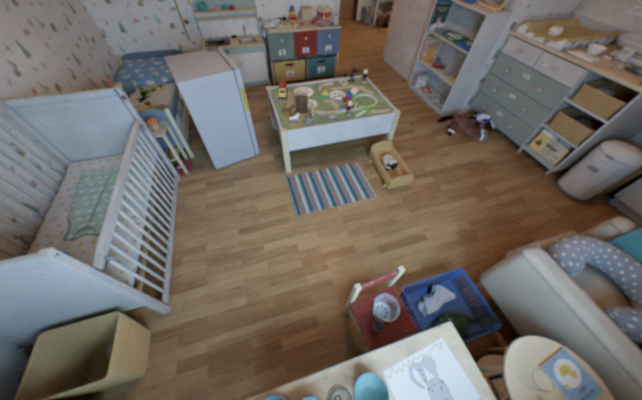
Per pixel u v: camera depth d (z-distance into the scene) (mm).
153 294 1563
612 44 2101
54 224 1440
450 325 1019
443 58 2978
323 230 1890
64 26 2123
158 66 2813
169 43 2947
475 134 2610
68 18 2200
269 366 1336
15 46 1609
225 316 1490
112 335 1340
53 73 1878
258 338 1419
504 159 2461
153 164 1800
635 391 869
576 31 2175
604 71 1752
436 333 999
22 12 1725
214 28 2942
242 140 2196
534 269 1129
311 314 1507
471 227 1936
